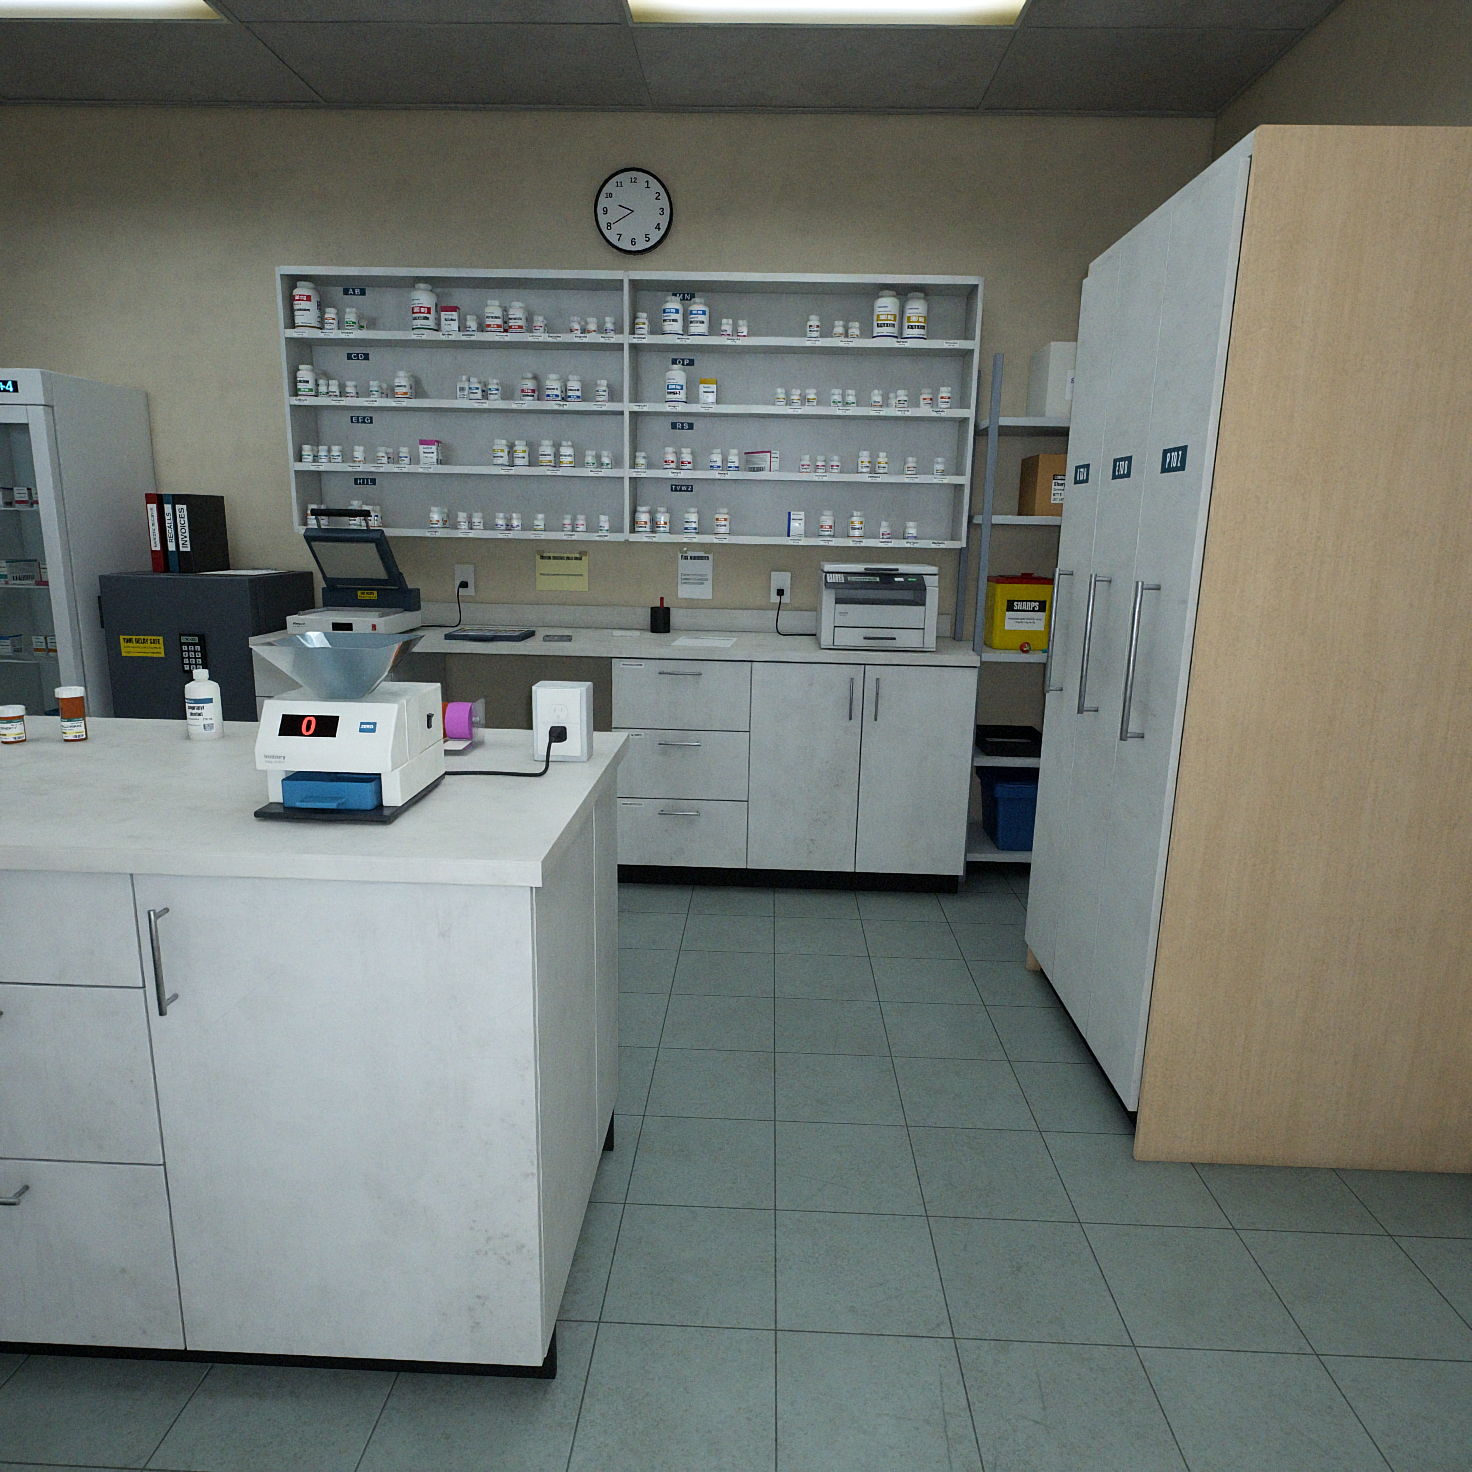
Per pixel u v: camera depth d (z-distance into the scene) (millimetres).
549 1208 1510
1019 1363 1645
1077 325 3813
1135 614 2098
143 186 3821
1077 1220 1988
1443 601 1907
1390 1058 2110
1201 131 3657
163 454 4034
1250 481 1872
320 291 3878
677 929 3362
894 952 3218
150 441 4016
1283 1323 1740
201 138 3778
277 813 1434
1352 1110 2139
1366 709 1955
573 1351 1649
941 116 3676
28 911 1366
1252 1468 1469
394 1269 1469
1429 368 1820
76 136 3792
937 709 3522
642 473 3763
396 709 1448
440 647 3524
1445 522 1876
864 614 3520
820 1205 2016
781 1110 2339
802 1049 2612
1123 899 2249
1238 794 2000
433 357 3916
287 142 3771
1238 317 1812
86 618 3669
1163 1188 2091
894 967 3109
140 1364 1606
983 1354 1661
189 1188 1451
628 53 3262
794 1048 2616
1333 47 2876
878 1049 2620
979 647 3668
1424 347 1812
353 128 3753
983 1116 2332
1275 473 1868
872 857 3646
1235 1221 1995
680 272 3609
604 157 3744
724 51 3233
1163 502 2083
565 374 3912
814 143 3710
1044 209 3731
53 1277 1492
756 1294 1779
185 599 3626
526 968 1359
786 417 3891
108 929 1368
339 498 4045
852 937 3328
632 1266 1840
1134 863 2188
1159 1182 2110
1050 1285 1816
